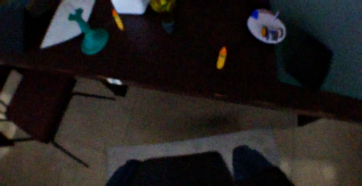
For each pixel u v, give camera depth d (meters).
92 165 1.029
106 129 1.130
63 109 0.739
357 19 0.471
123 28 0.484
